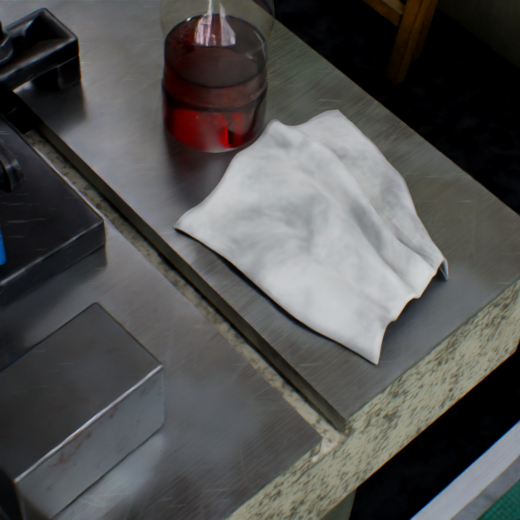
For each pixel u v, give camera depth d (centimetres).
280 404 86.4
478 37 267.5
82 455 77.3
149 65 107.4
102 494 81.0
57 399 76.4
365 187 97.8
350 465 94.5
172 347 88.8
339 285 91.1
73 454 76.2
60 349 78.8
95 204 101.6
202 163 100.5
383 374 88.6
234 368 88.0
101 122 102.6
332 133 101.8
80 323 80.2
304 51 110.0
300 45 110.5
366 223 94.4
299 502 90.9
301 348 89.5
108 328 80.1
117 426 78.7
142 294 91.6
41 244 90.2
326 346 89.8
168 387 86.6
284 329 90.5
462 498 109.0
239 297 92.1
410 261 91.3
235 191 98.0
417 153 102.9
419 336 90.9
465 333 94.4
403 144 103.5
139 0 112.8
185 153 101.0
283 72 108.0
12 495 74.9
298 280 91.5
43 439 74.6
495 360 106.5
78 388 77.1
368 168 98.7
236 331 94.5
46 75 104.6
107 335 79.7
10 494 75.2
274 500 86.1
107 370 78.0
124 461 82.7
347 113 105.3
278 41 110.6
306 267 92.2
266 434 84.7
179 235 95.5
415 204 99.3
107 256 93.6
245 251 94.0
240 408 85.9
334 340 90.2
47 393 76.7
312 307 90.3
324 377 88.1
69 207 92.7
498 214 99.2
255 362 92.8
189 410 85.5
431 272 90.9
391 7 248.3
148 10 112.0
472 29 267.7
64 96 104.2
